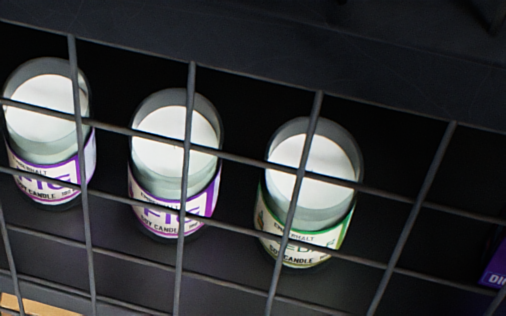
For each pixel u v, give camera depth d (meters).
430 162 0.744
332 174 0.669
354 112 0.766
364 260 0.440
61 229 0.741
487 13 0.311
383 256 0.715
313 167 0.673
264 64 0.336
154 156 0.684
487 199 0.729
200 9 0.324
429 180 0.374
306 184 0.668
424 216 0.726
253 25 0.322
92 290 0.540
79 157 0.436
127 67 0.797
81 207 0.747
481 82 0.312
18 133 0.698
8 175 0.763
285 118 0.768
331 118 0.765
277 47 0.327
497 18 0.301
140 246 0.731
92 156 0.723
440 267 0.709
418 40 0.308
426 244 0.717
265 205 0.672
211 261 0.722
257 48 0.330
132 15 0.336
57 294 0.722
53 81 0.714
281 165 0.403
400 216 0.728
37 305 0.964
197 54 0.342
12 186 0.759
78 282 0.722
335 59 0.323
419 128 0.757
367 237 0.722
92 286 0.536
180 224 0.456
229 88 0.782
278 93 0.778
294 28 0.318
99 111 0.781
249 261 0.721
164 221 0.700
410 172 0.742
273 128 0.765
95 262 0.728
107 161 0.762
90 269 0.520
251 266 0.719
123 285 0.719
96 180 0.756
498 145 0.746
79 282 0.722
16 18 0.356
